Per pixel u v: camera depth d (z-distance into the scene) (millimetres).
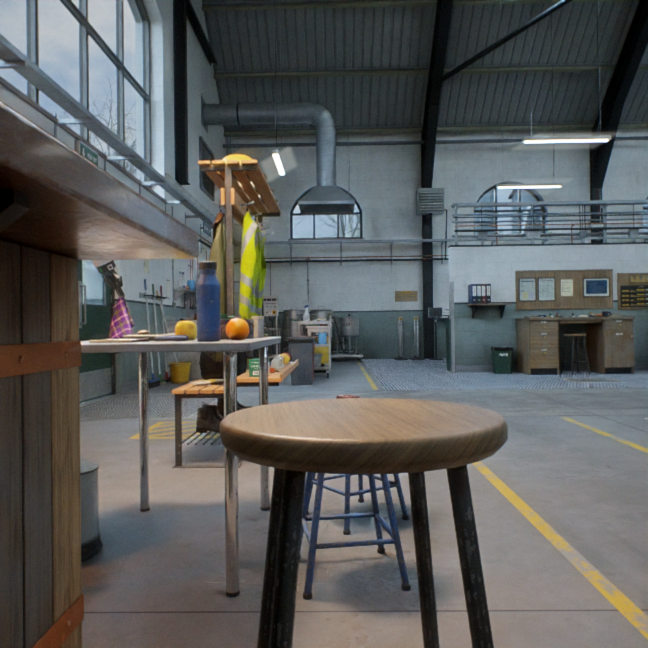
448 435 545
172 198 9567
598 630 1512
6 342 810
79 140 5969
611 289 9738
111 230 748
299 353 7991
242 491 2841
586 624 1543
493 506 2555
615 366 9081
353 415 683
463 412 686
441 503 2608
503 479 2998
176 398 3349
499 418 636
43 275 913
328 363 9755
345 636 1499
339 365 11992
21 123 462
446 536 2199
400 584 1796
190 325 2015
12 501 820
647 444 3812
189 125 10767
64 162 535
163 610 1650
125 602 1702
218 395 3345
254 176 3616
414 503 773
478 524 2327
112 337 2417
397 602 1679
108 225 712
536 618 1578
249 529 2304
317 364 9061
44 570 904
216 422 3710
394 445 523
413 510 776
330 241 13912
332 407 747
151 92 9123
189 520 2422
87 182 585
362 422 629
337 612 1625
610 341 9086
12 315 826
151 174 7570
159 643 1477
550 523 2327
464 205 9816
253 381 3307
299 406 758
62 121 5534
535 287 9749
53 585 933
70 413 1000
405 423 617
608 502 2590
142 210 752
